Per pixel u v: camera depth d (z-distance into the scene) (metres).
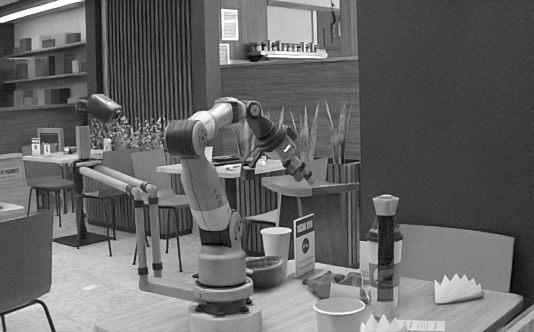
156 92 7.646
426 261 2.004
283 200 3.549
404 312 1.424
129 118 8.019
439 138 1.972
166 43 7.434
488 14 1.820
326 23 8.759
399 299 1.515
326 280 1.570
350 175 4.440
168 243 5.197
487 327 1.298
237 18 7.545
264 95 6.608
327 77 6.096
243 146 5.148
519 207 1.826
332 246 3.426
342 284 1.598
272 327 1.367
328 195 3.453
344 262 3.448
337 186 3.301
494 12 1.807
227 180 4.425
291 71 6.358
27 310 3.794
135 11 7.741
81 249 5.379
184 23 7.212
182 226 5.839
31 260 2.411
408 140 2.042
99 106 1.480
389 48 2.047
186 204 4.743
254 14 7.755
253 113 1.370
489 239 1.868
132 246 5.468
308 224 1.764
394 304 1.397
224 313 1.302
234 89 6.861
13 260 2.324
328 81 6.094
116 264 4.886
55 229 6.215
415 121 2.018
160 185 5.046
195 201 1.233
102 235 5.839
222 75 6.950
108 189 5.165
